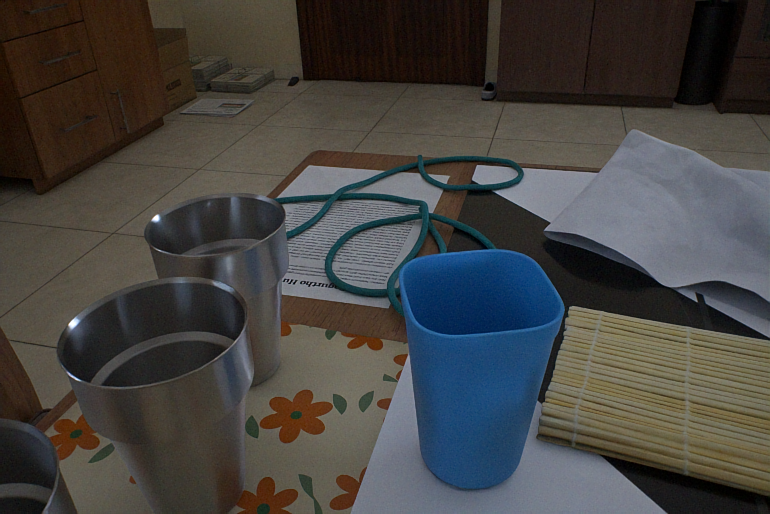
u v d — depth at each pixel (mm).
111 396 223
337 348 393
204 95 3715
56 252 2082
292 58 3901
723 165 2518
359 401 351
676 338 370
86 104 2611
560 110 3218
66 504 192
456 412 258
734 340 366
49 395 1470
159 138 3060
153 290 282
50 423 346
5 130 2383
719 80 3144
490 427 264
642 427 306
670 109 3168
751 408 322
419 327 239
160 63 3067
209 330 294
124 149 2940
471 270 291
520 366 246
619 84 3141
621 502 284
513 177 610
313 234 529
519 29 3136
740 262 455
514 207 552
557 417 314
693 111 3127
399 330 408
